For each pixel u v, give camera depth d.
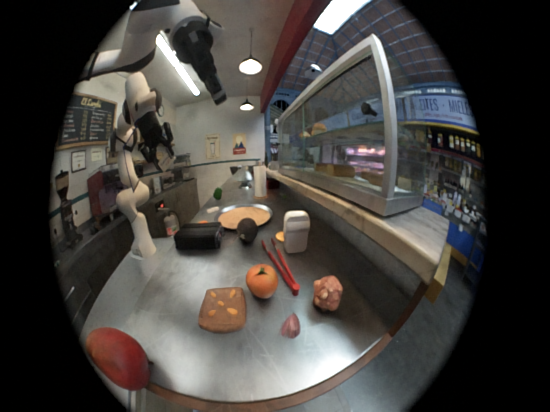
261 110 2.905
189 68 1.333
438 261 0.064
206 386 0.097
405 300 0.175
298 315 0.236
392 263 0.254
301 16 0.471
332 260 0.386
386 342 0.120
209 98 2.648
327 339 0.176
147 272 0.466
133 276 0.407
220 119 2.934
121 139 0.350
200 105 2.692
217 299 0.253
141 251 0.533
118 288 0.298
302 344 0.177
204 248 0.450
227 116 2.949
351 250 0.418
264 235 0.552
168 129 0.291
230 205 0.936
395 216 0.207
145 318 0.165
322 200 0.394
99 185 0.491
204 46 0.094
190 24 0.076
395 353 0.389
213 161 3.208
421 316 0.478
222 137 3.084
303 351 0.165
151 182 1.827
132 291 0.331
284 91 10.492
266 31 0.915
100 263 0.395
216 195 1.039
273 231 0.581
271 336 0.197
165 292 0.254
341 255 0.402
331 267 0.358
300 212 0.410
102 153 0.607
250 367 0.142
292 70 8.378
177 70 1.246
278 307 0.258
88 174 0.411
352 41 4.059
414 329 0.434
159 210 1.527
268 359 0.157
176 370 0.102
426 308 0.496
